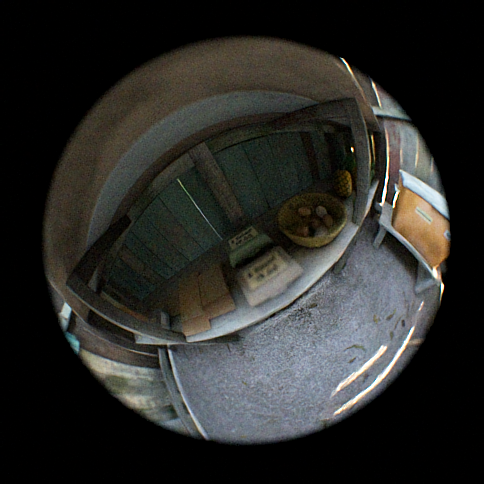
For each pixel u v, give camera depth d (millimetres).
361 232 592
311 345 330
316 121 266
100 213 72
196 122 116
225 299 313
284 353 363
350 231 274
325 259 274
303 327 444
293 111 160
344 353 159
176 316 339
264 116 205
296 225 414
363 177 144
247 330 570
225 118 155
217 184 408
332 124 264
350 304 364
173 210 439
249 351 445
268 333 508
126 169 82
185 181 394
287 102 98
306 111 126
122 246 357
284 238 405
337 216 313
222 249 517
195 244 584
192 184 416
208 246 625
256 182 525
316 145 473
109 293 292
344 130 275
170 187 376
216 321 282
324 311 445
